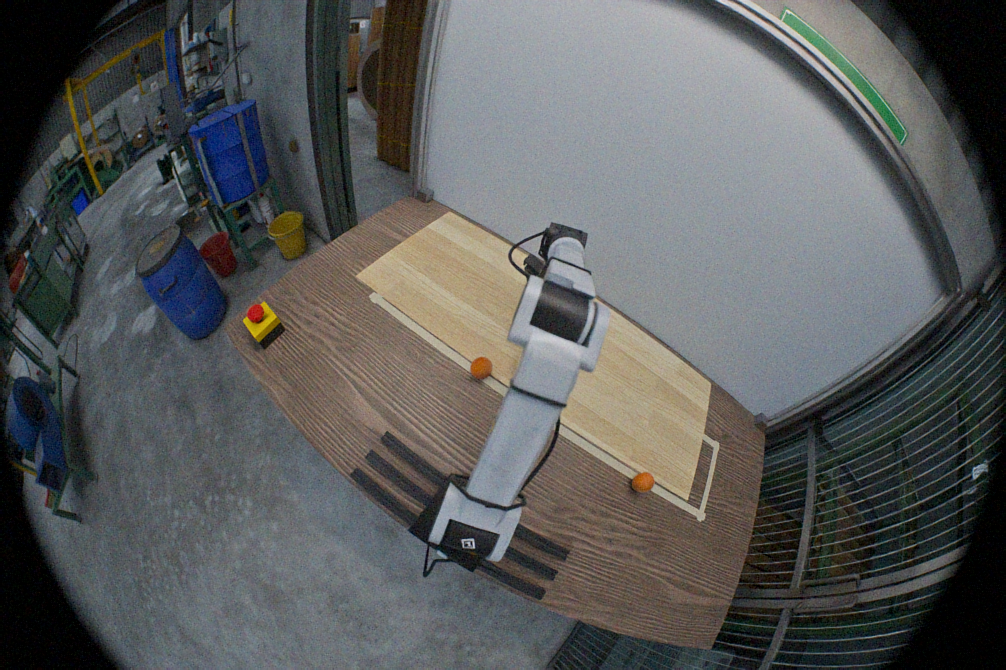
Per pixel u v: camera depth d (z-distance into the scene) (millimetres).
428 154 766
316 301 597
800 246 381
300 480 994
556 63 427
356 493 1043
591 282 320
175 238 773
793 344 509
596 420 600
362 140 2651
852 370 395
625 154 506
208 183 935
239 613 510
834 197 268
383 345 584
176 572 442
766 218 405
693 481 561
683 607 380
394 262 707
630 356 716
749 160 358
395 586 863
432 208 861
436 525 286
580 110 485
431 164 789
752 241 455
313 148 1109
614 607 381
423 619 803
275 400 460
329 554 860
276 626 560
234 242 1493
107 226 1125
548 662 750
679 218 533
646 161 492
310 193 1424
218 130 735
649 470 558
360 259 691
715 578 422
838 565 197
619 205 596
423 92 575
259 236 1630
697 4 195
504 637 813
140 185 1620
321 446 445
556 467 528
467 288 713
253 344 501
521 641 809
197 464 818
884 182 154
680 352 763
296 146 1175
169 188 1701
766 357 586
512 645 792
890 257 212
